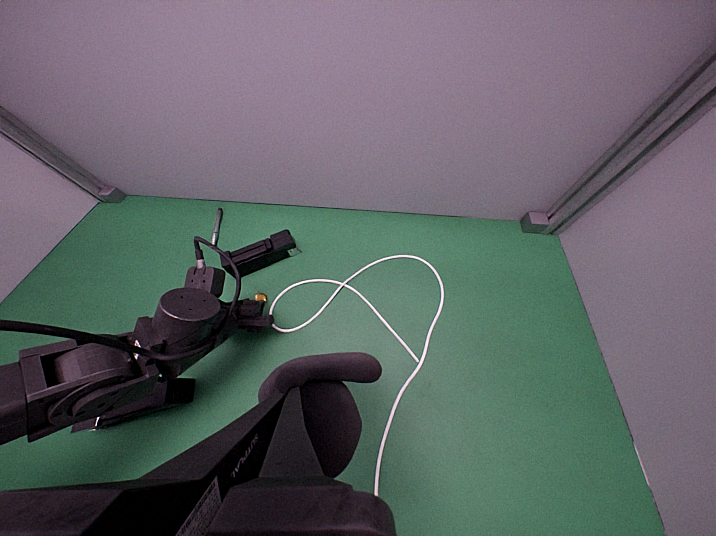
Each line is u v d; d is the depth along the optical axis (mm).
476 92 331
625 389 345
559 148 383
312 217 592
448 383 380
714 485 244
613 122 338
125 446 362
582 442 330
